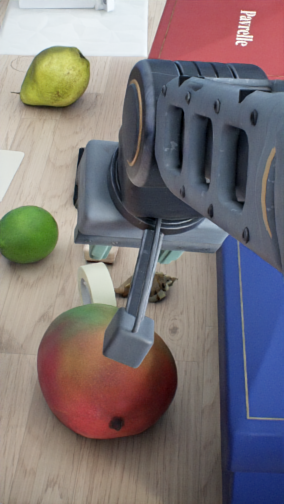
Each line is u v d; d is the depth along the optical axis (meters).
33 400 0.791
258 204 0.329
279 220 0.308
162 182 0.525
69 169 1.071
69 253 0.949
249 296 0.709
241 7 1.166
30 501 0.710
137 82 0.524
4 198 1.023
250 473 0.629
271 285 0.720
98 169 0.612
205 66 0.526
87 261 0.937
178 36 1.097
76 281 0.915
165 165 0.480
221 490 0.722
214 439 0.761
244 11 1.155
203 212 0.415
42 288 0.905
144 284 0.573
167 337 0.855
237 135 0.390
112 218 0.605
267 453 0.613
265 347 0.666
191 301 0.895
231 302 0.704
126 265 0.936
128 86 0.537
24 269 0.927
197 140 0.435
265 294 0.712
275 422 0.611
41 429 0.766
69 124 1.150
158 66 0.518
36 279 0.916
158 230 0.587
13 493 0.715
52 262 0.937
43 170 1.068
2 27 1.360
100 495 0.716
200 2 1.175
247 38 1.096
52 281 0.914
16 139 1.119
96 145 0.618
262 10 1.160
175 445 0.756
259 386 0.636
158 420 0.776
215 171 0.394
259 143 0.342
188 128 0.437
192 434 0.765
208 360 0.833
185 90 0.447
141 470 0.735
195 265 0.938
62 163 1.080
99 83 1.234
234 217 0.368
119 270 0.929
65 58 1.139
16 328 0.860
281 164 0.304
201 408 0.788
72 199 1.024
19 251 0.901
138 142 0.516
